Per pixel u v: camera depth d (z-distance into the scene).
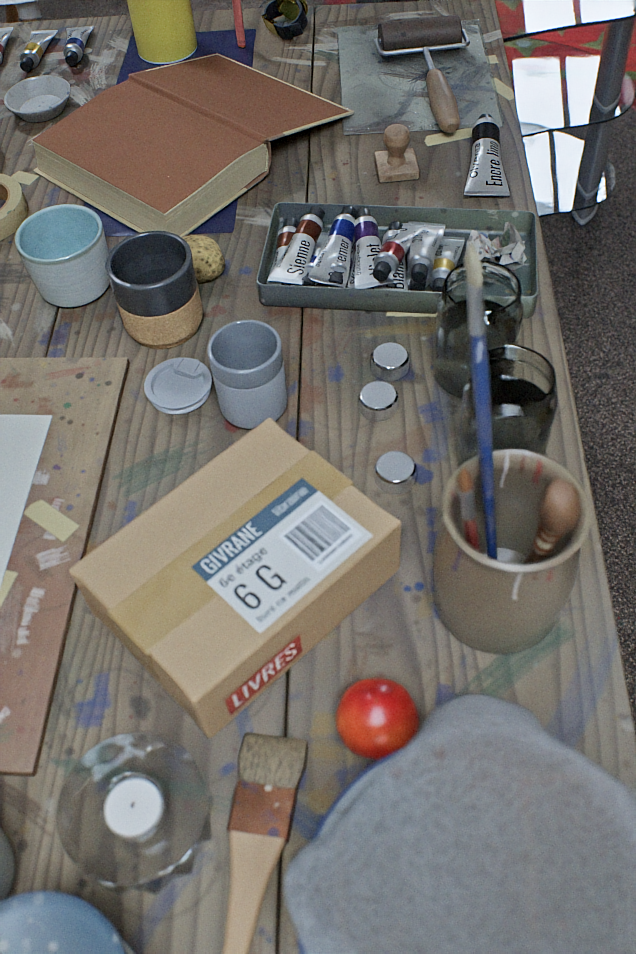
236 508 0.694
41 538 0.762
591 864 0.410
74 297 0.914
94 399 0.849
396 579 0.732
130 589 0.659
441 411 0.829
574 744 0.646
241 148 0.999
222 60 1.174
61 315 0.930
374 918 0.403
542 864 0.417
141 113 1.052
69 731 0.672
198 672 0.618
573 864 0.414
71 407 0.844
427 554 0.743
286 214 0.979
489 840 0.425
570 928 0.400
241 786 0.632
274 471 0.713
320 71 1.167
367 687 0.629
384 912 0.402
